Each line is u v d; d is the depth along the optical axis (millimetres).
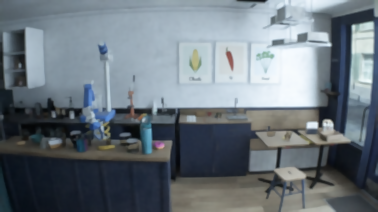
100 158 1847
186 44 3785
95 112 2420
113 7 3590
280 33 3784
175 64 3849
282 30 3776
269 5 3459
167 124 3351
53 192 2014
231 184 3427
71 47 3766
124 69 3848
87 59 3807
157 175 1995
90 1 3094
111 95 3915
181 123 3436
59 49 3766
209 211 2772
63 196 2027
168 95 3931
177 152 4098
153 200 2037
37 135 2116
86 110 1875
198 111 3963
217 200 3013
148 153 1904
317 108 4006
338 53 3617
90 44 3766
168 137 3405
